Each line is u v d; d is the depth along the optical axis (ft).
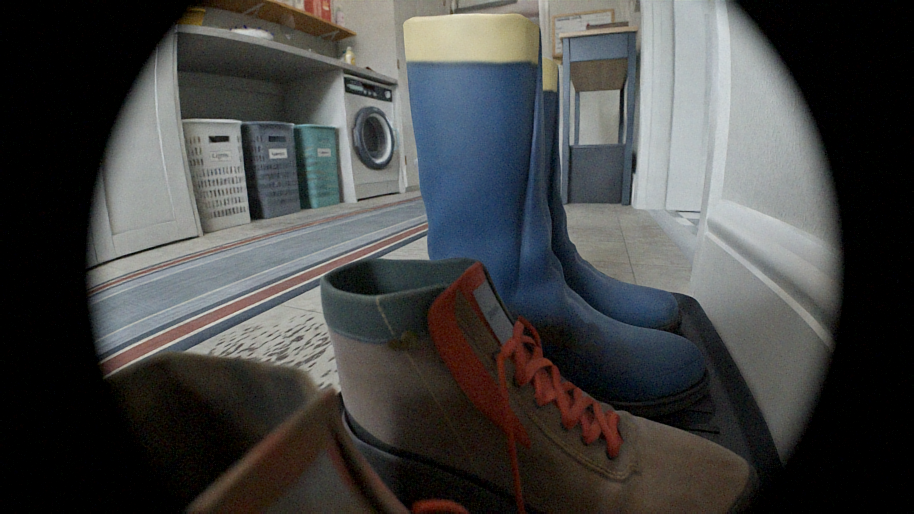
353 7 8.077
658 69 4.029
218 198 4.643
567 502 0.522
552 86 1.210
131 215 3.418
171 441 0.398
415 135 1.001
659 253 2.533
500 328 0.600
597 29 4.422
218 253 3.199
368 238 3.487
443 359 0.556
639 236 3.096
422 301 0.543
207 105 5.748
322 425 0.266
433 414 0.606
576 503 0.514
